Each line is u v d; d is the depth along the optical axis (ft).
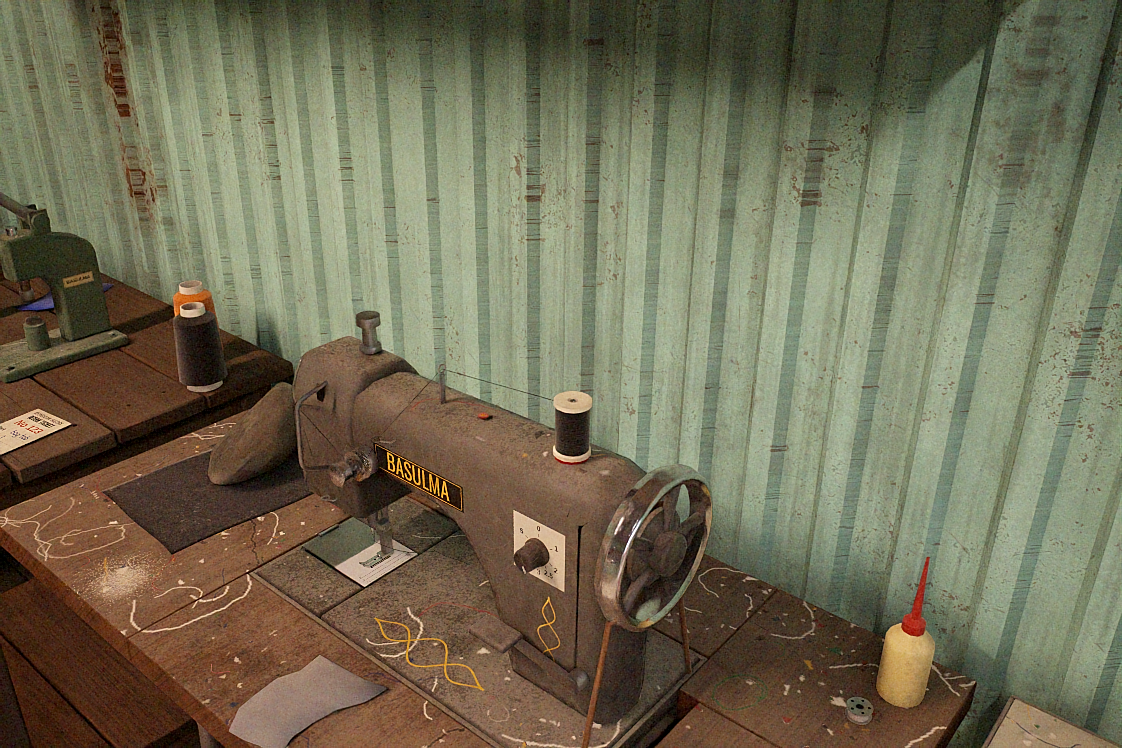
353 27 3.551
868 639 2.790
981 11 2.187
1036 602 2.571
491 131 3.279
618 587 2.084
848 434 2.734
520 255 3.337
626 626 2.167
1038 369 2.335
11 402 3.997
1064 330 2.267
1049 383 2.329
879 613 2.890
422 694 2.577
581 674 2.365
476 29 3.151
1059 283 2.240
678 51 2.718
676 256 2.955
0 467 3.550
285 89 3.881
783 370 2.810
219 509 3.322
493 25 3.120
